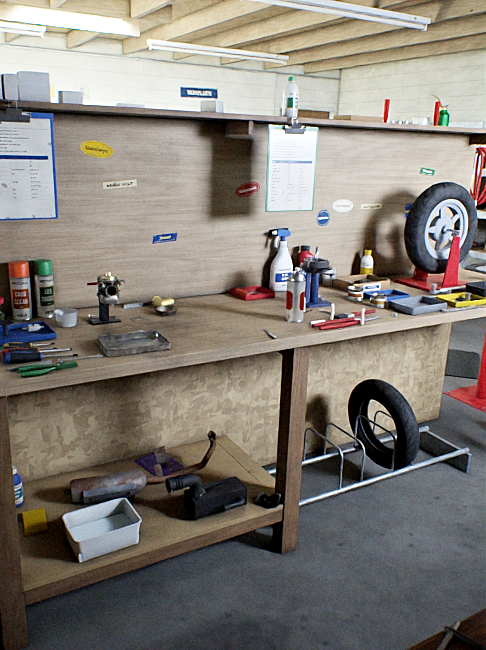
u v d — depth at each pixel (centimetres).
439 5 428.7
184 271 242.8
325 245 275.2
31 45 606.4
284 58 623.6
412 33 530.2
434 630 195.7
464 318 240.7
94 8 445.4
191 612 199.8
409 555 231.4
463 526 250.4
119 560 193.2
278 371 281.4
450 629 78.7
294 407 212.5
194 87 702.6
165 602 203.8
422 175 293.6
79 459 241.9
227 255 250.8
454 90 642.5
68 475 238.1
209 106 240.6
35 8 491.7
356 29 504.9
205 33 592.7
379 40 565.8
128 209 224.2
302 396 213.0
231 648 186.1
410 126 254.3
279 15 495.9
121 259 228.1
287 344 198.7
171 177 229.2
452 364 437.5
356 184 274.7
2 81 204.1
